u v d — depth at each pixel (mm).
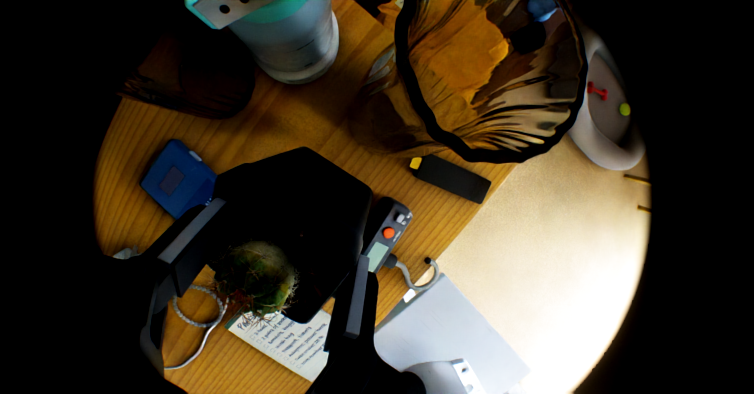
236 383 315
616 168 1054
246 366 310
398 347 377
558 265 1281
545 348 1425
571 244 1262
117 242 253
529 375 1469
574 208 1214
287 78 219
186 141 242
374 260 259
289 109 249
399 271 305
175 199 237
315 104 252
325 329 305
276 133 253
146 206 250
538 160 1126
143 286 60
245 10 94
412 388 70
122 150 234
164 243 77
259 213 106
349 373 68
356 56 246
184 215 89
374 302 97
